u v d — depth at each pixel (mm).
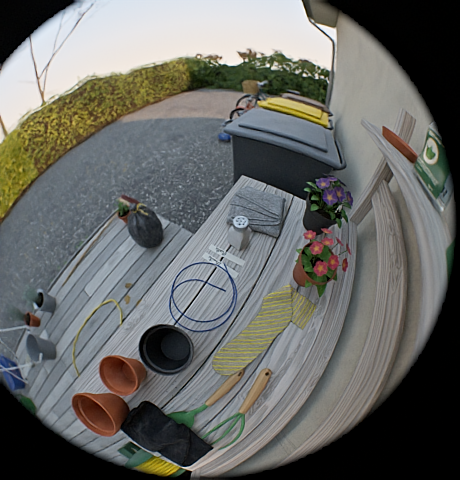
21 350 663
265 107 1003
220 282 406
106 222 1760
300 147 558
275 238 463
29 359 625
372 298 223
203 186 1901
